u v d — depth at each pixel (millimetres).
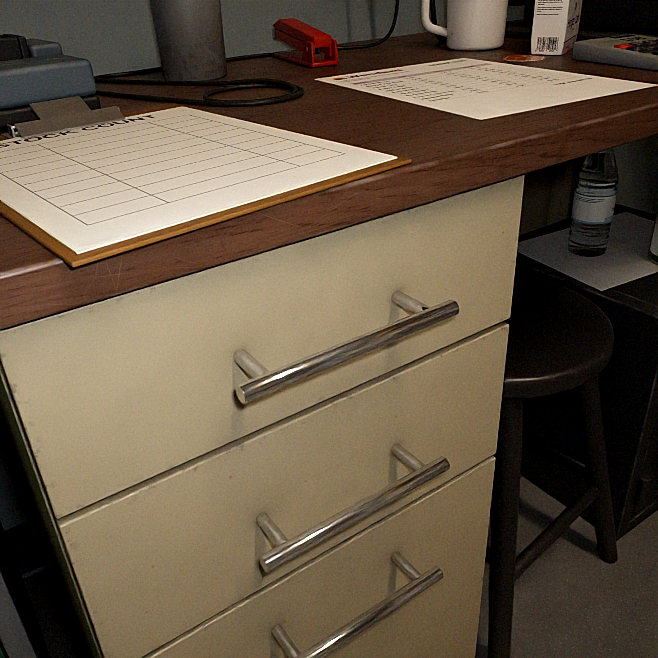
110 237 322
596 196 1023
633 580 1025
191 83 739
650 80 636
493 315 550
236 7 929
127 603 441
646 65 686
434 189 438
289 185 382
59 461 370
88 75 595
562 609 986
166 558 445
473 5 848
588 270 1033
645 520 1129
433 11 931
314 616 571
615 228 1179
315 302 432
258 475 464
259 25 959
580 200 1042
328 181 391
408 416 537
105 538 409
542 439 1034
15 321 313
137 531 421
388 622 648
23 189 402
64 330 342
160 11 730
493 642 860
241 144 474
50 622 1009
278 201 366
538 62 768
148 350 375
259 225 371
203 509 447
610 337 801
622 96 577
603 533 1023
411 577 583
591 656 919
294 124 543
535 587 1022
